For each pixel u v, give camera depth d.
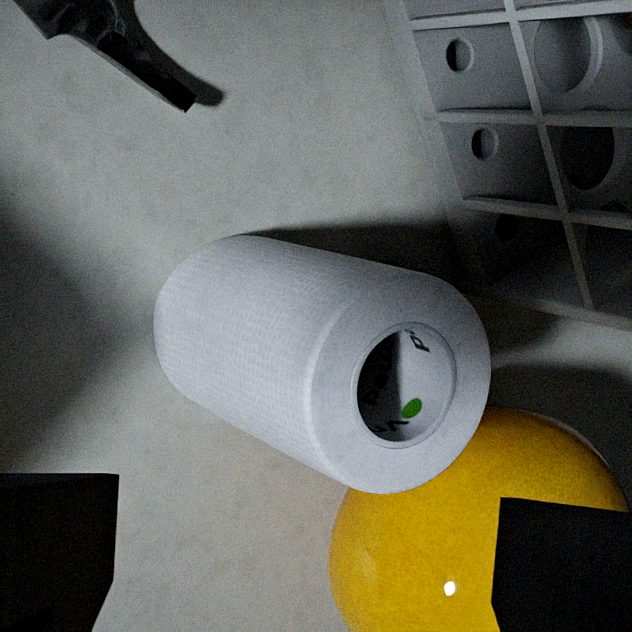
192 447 0.283
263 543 0.299
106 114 0.259
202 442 0.285
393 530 0.264
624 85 0.268
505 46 0.298
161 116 0.266
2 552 0.076
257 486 0.295
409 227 0.308
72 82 0.253
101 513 0.100
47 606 0.086
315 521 0.306
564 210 0.265
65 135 0.254
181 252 0.274
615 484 0.278
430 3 0.283
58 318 0.260
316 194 0.291
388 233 0.304
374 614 0.265
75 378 0.264
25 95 0.248
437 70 0.288
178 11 0.264
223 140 0.275
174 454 0.281
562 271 0.300
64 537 0.089
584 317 0.276
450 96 0.291
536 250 0.314
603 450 0.360
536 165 0.309
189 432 0.282
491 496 0.259
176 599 0.287
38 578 0.084
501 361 0.332
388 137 0.300
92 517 0.097
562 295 0.286
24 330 0.256
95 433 0.269
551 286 0.293
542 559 0.093
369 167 0.298
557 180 0.262
